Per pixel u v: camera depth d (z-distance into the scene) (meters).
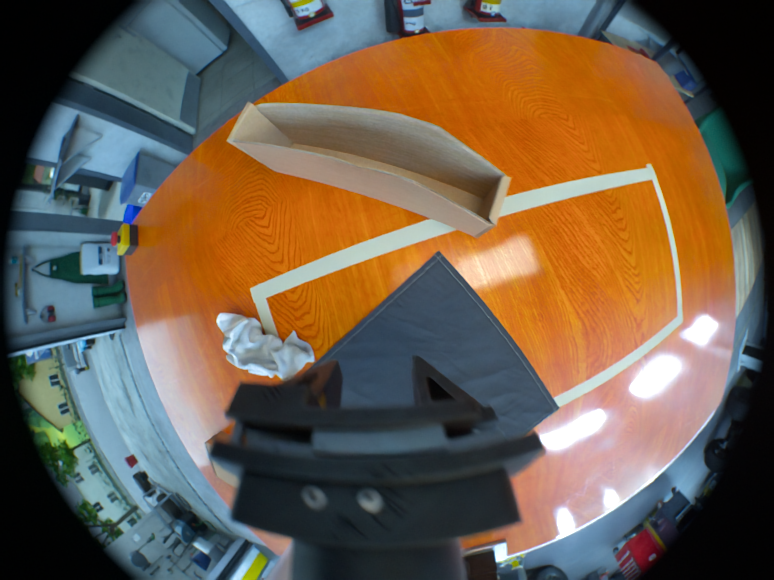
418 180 0.282
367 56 0.277
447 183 0.275
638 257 0.235
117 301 1.366
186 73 0.936
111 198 1.497
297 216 0.314
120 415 1.901
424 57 0.264
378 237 0.299
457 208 0.199
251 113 0.201
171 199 0.361
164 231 0.369
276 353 0.293
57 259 0.653
